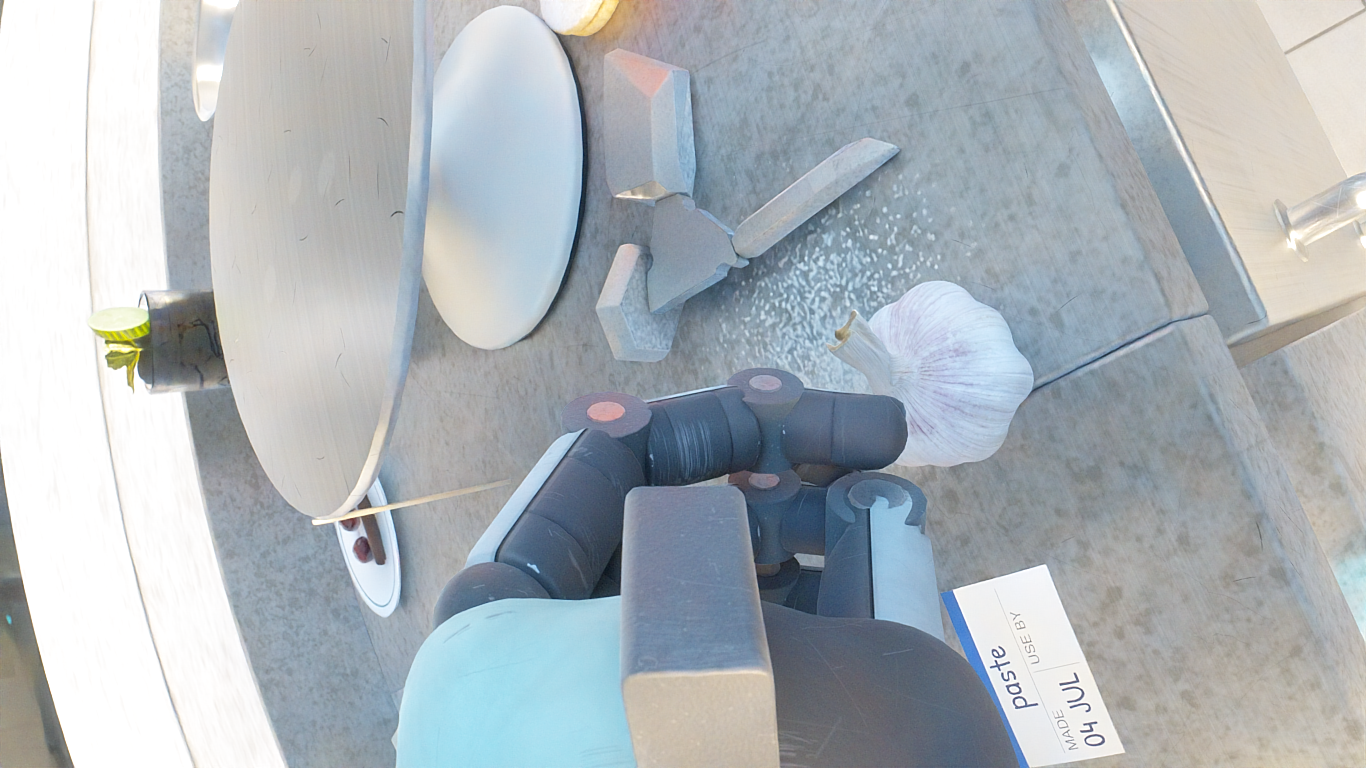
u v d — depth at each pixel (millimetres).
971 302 270
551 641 89
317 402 263
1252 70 662
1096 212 280
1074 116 282
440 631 88
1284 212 490
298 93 269
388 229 233
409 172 228
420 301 425
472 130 344
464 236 348
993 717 121
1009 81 289
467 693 81
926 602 156
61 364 392
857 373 311
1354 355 501
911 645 118
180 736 380
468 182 342
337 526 470
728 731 73
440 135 340
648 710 69
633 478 139
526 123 349
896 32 304
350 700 446
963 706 115
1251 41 739
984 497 295
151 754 351
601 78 360
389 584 443
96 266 448
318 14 263
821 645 106
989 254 292
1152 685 276
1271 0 1174
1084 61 311
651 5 348
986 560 295
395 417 245
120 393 443
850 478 184
